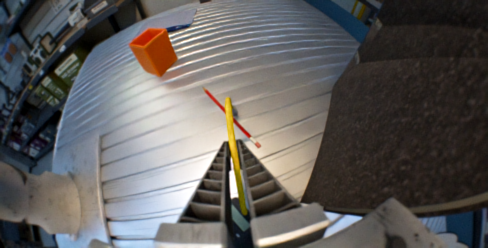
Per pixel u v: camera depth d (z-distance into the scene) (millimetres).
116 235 153
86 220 139
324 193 150
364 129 125
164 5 864
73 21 334
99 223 146
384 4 107
